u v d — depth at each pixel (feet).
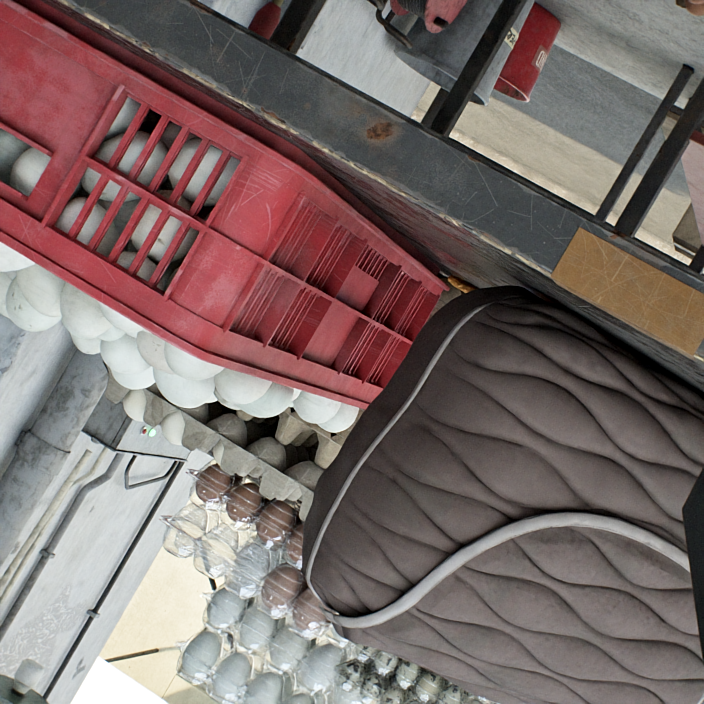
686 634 3.984
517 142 25.439
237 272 3.666
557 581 3.718
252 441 6.038
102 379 10.975
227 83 3.388
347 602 3.703
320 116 3.336
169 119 3.711
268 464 5.801
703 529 0.243
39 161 3.783
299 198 3.715
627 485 3.742
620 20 14.843
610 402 3.692
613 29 15.295
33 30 3.769
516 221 3.224
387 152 3.297
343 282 4.346
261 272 3.725
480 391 3.620
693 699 4.108
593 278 3.178
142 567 16.957
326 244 4.192
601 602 3.791
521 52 15.935
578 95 19.219
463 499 3.604
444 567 3.606
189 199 3.763
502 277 4.048
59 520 14.392
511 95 16.596
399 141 3.294
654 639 3.937
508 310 3.707
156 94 3.696
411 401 3.719
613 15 14.810
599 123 20.169
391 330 5.077
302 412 5.179
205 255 3.644
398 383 3.824
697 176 9.206
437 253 4.637
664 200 23.019
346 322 4.709
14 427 10.969
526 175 27.424
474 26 14.868
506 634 3.757
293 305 4.195
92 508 14.917
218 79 3.394
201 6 3.428
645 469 3.778
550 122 22.043
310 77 3.349
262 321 4.045
